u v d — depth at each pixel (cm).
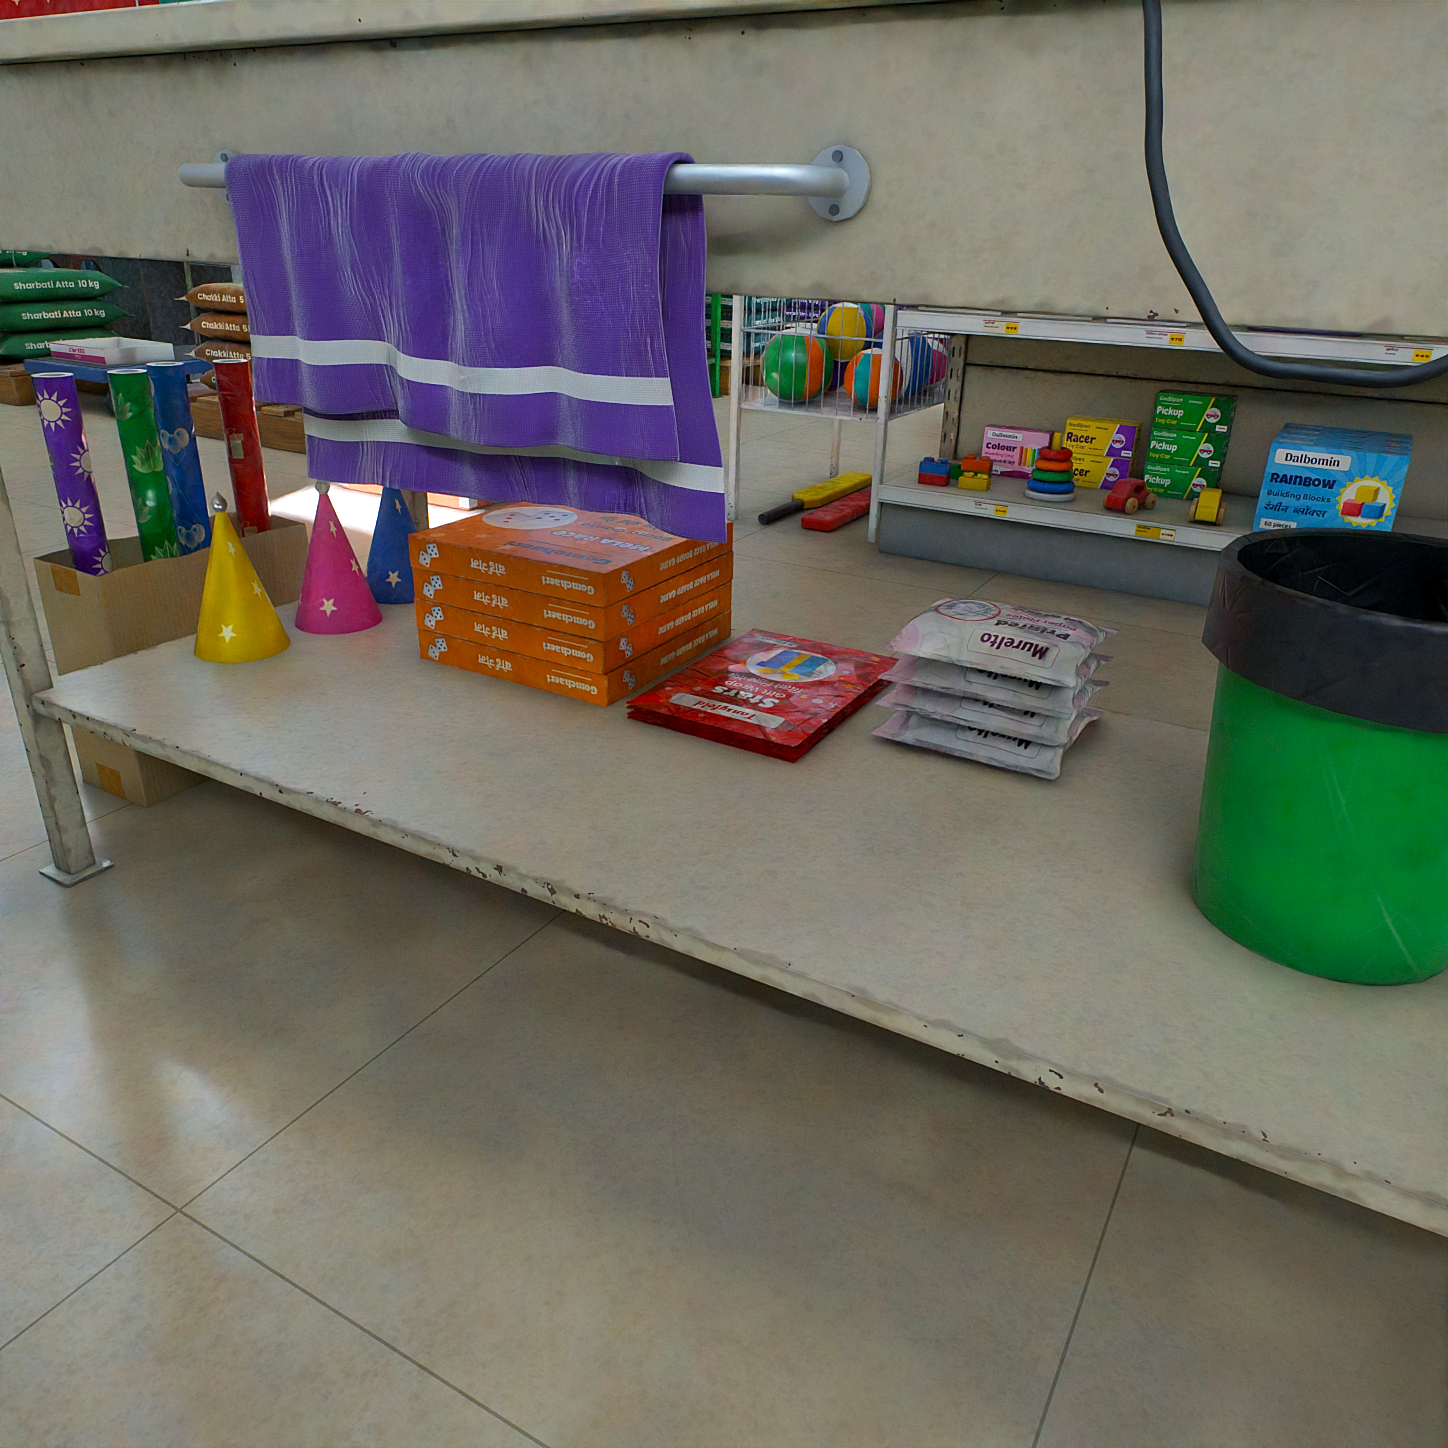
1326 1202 86.5
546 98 62.0
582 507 66.2
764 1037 102.4
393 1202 84.3
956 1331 75.6
